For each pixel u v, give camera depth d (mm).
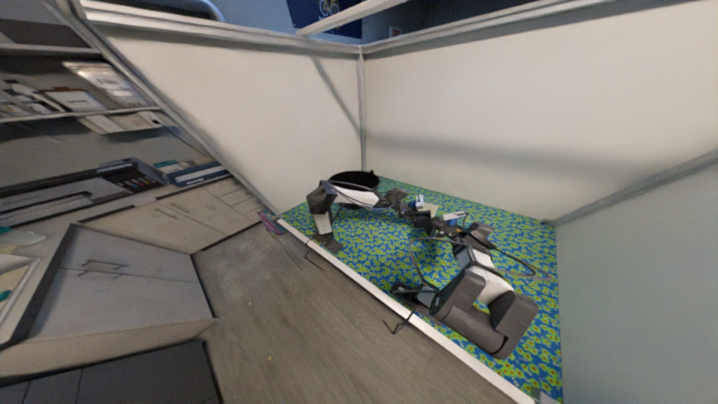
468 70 561
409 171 1073
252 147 628
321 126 803
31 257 650
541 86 494
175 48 379
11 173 953
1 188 846
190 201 1222
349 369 868
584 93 458
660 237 401
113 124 976
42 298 549
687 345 272
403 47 618
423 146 877
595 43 397
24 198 820
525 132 592
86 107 909
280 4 1305
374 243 735
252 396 808
